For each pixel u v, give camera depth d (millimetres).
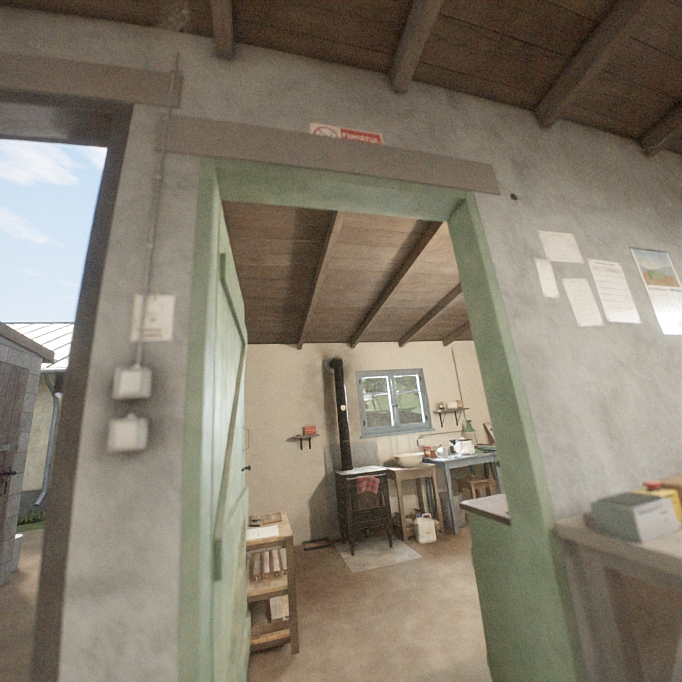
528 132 1494
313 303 2766
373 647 1596
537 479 932
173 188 922
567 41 1281
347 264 2433
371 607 1974
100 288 785
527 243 1239
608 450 1033
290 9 1111
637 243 1449
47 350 3309
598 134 1680
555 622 849
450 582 2186
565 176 1459
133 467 689
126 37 1056
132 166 910
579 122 1661
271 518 2125
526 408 999
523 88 1466
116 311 779
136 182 898
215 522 891
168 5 1055
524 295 1147
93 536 632
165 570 646
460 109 1406
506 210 1268
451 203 1247
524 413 991
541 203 1343
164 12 1072
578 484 963
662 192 1675
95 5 1023
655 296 1355
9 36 941
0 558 2573
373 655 1536
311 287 2696
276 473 3379
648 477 1043
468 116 1405
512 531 1015
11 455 2752
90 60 989
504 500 1365
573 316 1181
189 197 926
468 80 1414
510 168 1363
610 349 1180
